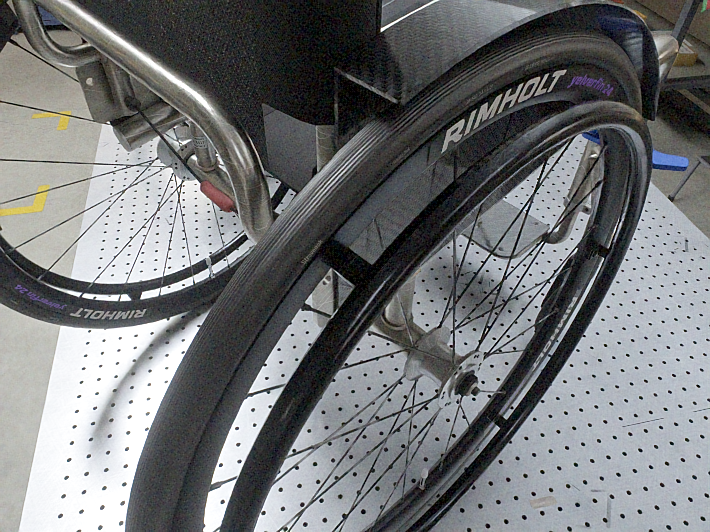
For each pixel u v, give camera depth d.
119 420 0.777
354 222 0.270
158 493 0.273
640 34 0.407
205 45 0.326
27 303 0.688
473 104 0.290
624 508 0.702
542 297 0.962
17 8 0.462
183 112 0.296
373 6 0.265
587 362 0.864
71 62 0.512
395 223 0.379
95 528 0.673
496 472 0.733
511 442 0.768
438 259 1.026
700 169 2.733
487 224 0.943
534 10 0.281
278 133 0.544
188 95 0.289
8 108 3.031
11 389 1.762
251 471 0.275
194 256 1.019
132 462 0.733
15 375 1.800
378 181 0.263
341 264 0.281
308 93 0.281
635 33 0.411
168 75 0.303
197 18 0.318
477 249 1.048
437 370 0.485
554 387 0.830
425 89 0.270
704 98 2.892
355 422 0.782
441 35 0.265
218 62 0.324
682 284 0.991
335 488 0.714
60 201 2.455
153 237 1.054
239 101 0.328
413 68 0.251
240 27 0.288
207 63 0.335
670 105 3.186
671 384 0.838
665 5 3.121
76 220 2.364
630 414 0.800
